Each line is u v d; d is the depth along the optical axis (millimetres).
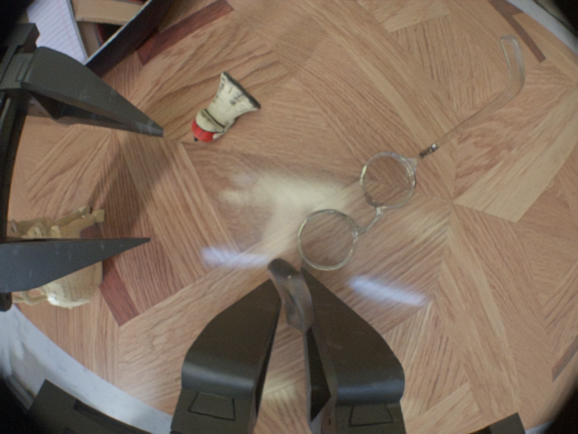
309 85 198
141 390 182
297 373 179
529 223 178
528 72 191
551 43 193
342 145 192
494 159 185
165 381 182
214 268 189
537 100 187
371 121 193
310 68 199
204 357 53
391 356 59
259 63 202
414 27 200
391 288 181
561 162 180
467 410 165
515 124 187
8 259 52
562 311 165
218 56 205
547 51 192
